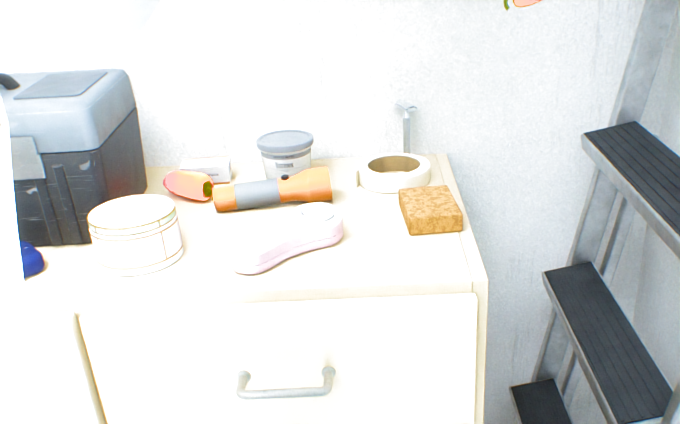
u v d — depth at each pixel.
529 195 1.173
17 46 0.316
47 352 0.762
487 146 1.132
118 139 0.900
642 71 0.992
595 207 1.086
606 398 0.842
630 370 0.875
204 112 1.094
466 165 1.145
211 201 0.987
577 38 1.058
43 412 0.799
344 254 0.825
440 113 1.105
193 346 0.764
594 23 1.049
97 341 0.757
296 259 0.818
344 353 0.773
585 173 1.157
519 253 1.222
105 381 0.782
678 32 1.047
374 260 0.808
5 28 0.305
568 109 1.108
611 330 0.954
